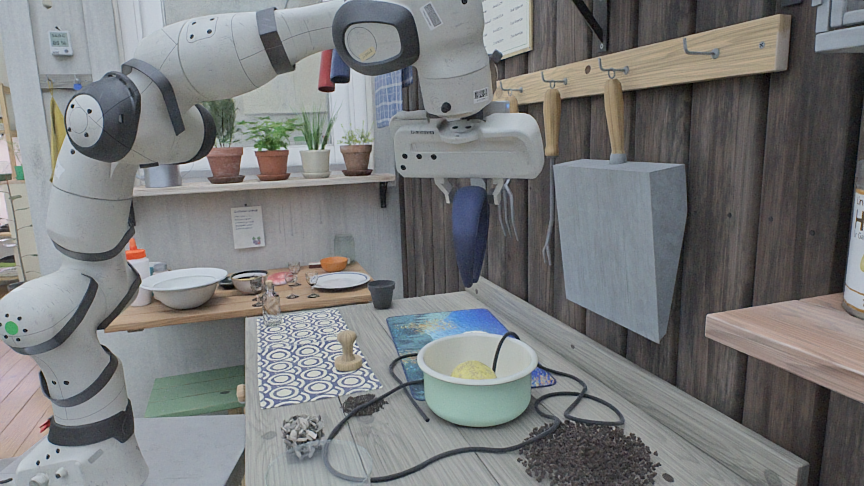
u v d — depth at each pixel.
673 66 0.696
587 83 0.873
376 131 2.086
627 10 0.802
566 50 0.954
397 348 1.082
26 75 1.714
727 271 0.670
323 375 0.971
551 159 0.946
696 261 0.716
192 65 0.714
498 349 0.869
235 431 1.131
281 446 0.751
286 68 0.764
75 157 0.804
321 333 1.182
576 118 0.947
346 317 1.288
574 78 0.905
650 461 0.670
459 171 0.739
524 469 0.683
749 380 0.656
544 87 0.998
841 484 0.555
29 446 2.278
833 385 0.347
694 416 0.713
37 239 1.801
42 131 1.754
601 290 0.844
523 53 1.112
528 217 1.153
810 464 0.594
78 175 0.807
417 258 1.960
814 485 0.599
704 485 0.638
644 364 0.832
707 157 0.682
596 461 0.653
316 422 0.728
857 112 0.522
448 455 0.715
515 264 1.222
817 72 0.541
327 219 2.098
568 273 0.929
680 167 0.699
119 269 0.914
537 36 1.042
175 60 0.719
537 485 0.650
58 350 0.829
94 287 0.880
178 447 1.077
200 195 1.944
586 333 0.984
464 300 1.389
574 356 0.980
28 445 2.286
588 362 0.939
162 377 1.858
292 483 0.669
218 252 1.996
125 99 0.723
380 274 2.201
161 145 0.785
